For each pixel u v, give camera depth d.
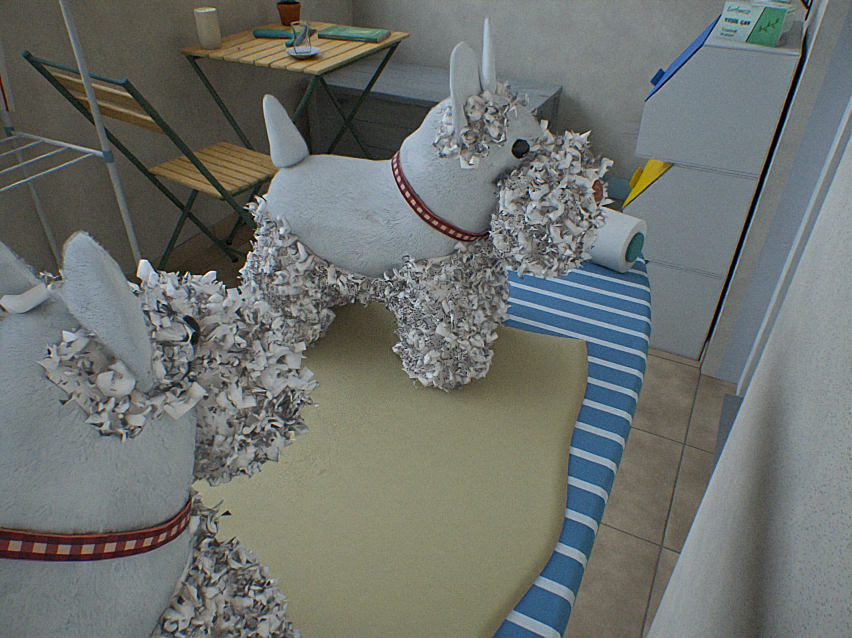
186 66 2.072
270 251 0.436
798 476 0.408
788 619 0.341
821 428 0.388
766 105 1.452
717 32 1.539
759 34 1.427
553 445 0.405
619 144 2.598
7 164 1.640
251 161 1.904
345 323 0.510
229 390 0.227
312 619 0.311
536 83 2.542
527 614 0.315
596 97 2.542
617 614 1.237
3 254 0.186
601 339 0.498
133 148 1.973
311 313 0.458
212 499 0.369
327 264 0.439
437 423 0.421
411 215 0.395
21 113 1.637
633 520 1.415
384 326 0.508
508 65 2.633
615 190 2.661
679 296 1.791
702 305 1.774
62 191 1.798
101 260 0.158
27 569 0.180
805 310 0.549
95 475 0.184
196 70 2.004
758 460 0.559
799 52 1.389
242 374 0.237
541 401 0.438
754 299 1.643
